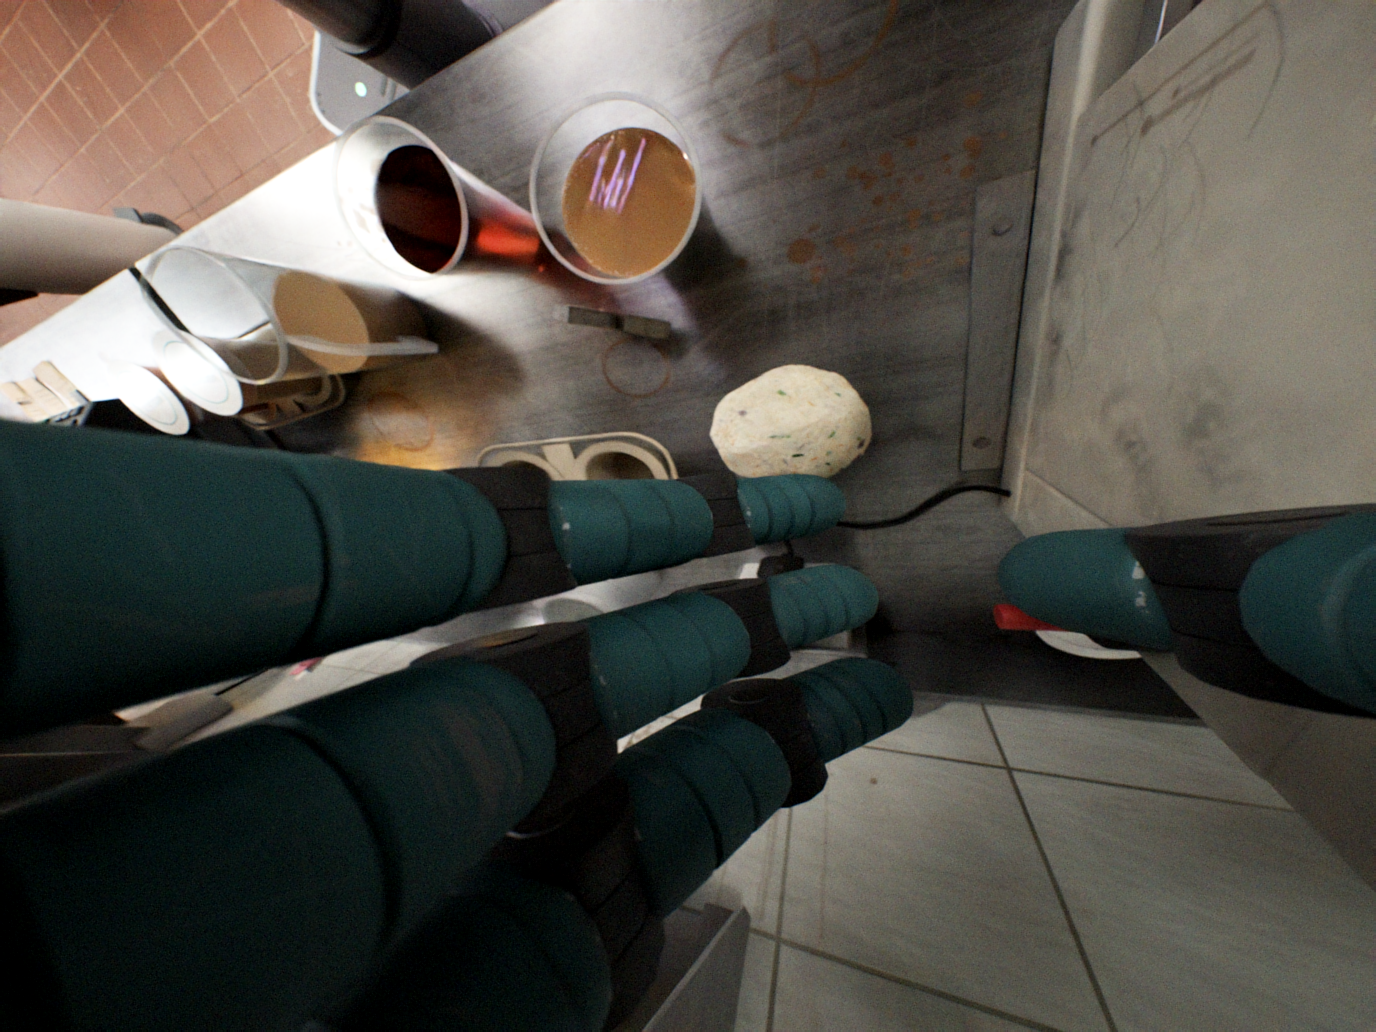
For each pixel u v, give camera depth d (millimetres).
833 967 231
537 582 64
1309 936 211
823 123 254
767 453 281
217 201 1353
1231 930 218
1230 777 283
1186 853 250
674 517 86
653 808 69
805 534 117
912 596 435
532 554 65
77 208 1537
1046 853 262
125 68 1193
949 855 270
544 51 273
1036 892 245
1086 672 368
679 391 380
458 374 440
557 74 277
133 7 1096
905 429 342
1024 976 215
